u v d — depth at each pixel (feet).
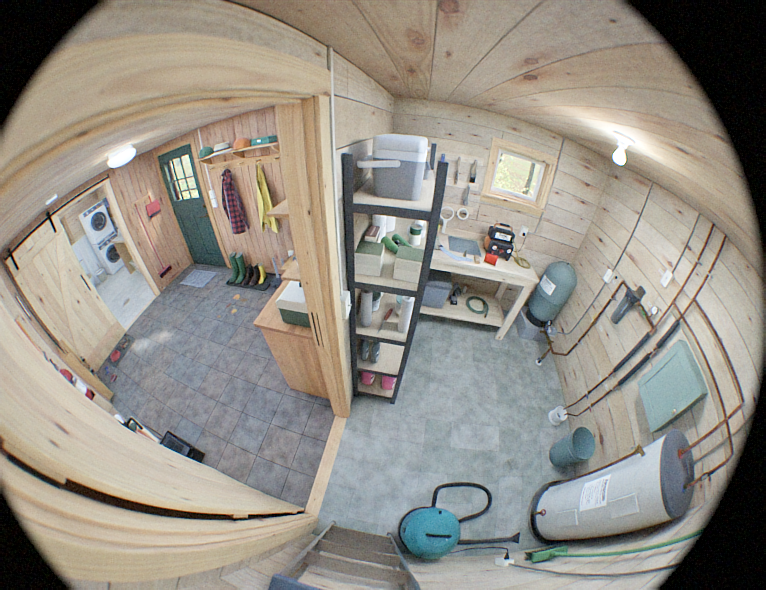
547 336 6.785
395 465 5.105
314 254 2.497
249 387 6.579
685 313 1.660
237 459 4.965
